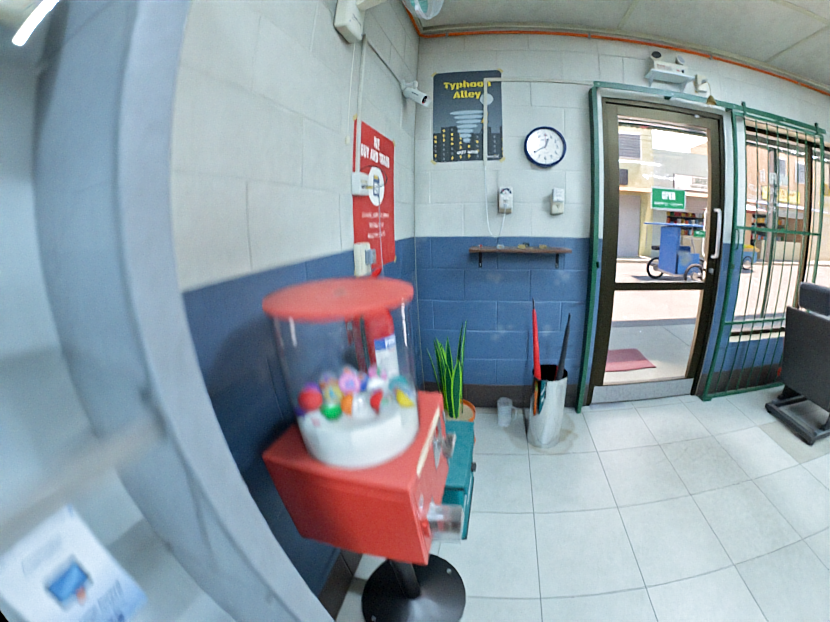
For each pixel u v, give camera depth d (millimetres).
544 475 1314
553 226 1719
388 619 582
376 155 1152
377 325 898
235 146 451
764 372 1811
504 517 1064
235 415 443
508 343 1853
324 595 548
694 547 777
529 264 1763
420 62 1582
